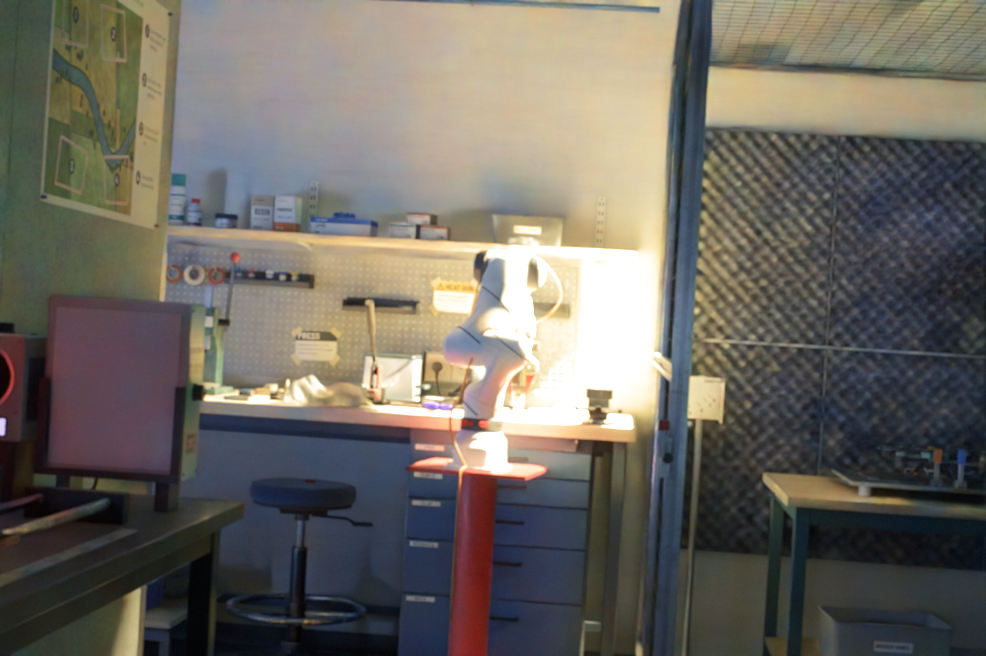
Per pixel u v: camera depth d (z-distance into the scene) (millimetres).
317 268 5437
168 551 2200
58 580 1777
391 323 5414
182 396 2386
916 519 4450
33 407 2428
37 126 2800
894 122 5296
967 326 5235
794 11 5327
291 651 4888
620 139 5376
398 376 5225
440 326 5399
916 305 5255
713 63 5305
